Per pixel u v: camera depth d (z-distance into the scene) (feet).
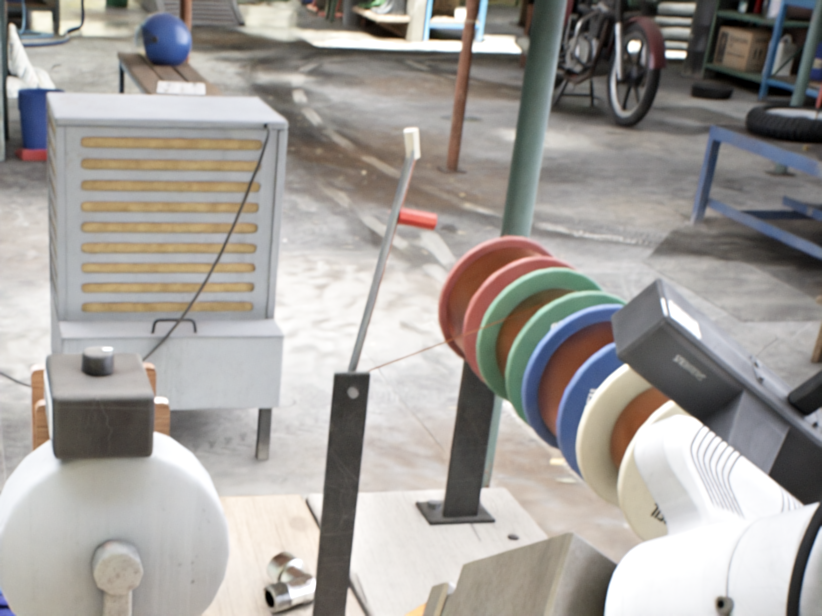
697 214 18.549
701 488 1.588
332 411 2.713
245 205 9.813
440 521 3.630
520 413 2.920
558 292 2.956
